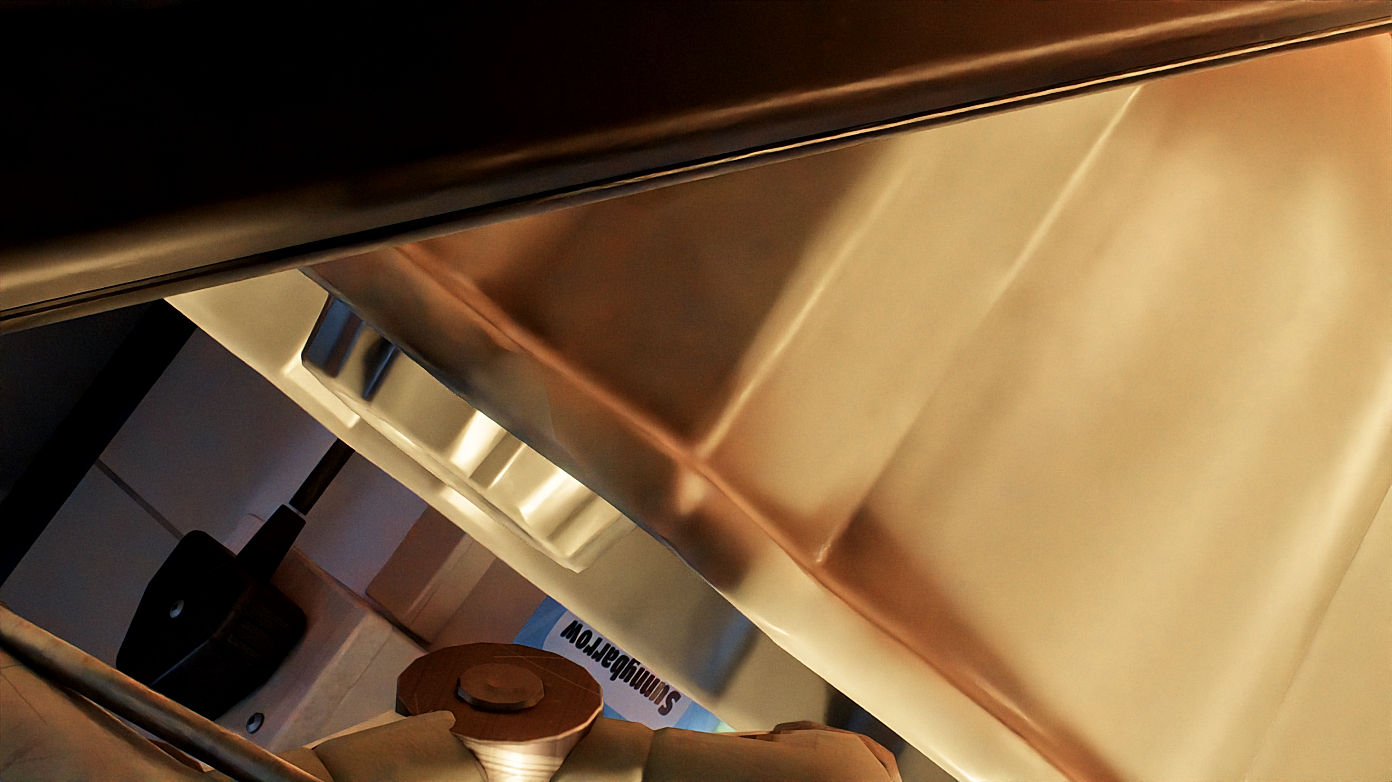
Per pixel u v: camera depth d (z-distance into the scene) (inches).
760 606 8.91
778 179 9.10
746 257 8.99
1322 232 9.93
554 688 7.48
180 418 37.25
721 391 8.81
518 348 8.80
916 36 5.41
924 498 9.35
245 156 4.54
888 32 5.38
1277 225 9.85
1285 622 10.14
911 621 9.25
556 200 4.97
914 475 9.38
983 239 9.45
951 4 5.50
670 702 19.74
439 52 4.85
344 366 13.03
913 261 9.23
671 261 9.03
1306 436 9.95
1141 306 9.64
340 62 4.74
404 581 30.77
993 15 5.54
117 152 4.44
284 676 29.13
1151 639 9.60
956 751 9.07
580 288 9.05
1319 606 10.43
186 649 28.92
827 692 17.77
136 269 4.42
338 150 4.63
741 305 8.92
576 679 7.54
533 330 9.01
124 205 4.39
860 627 9.04
